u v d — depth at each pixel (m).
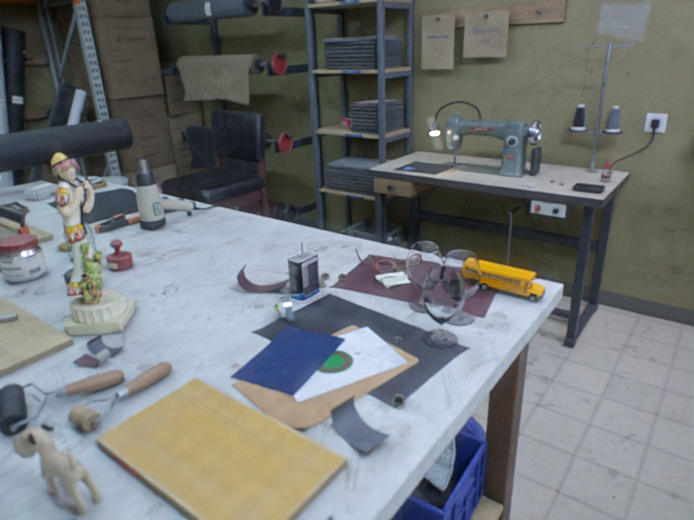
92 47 3.632
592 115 2.599
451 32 2.828
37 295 1.305
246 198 2.752
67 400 0.903
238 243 1.599
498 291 1.230
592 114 2.598
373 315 1.143
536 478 1.766
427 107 3.132
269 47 3.731
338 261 1.437
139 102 3.908
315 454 0.741
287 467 0.720
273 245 1.571
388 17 3.097
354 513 0.664
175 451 0.757
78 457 0.775
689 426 1.970
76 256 1.080
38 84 3.943
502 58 2.774
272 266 1.421
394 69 2.939
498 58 2.787
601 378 2.265
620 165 2.595
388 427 0.810
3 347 1.048
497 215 3.083
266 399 0.883
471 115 2.981
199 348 1.045
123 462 0.746
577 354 2.441
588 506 1.653
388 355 0.990
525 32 2.664
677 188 2.478
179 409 0.846
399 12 3.044
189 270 1.417
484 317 1.117
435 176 2.621
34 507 0.692
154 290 1.307
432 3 2.908
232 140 2.849
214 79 3.474
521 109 2.800
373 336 1.055
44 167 2.436
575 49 2.550
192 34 4.176
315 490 0.683
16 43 3.577
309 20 3.032
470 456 1.422
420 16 2.975
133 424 0.816
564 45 2.574
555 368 2.345
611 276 2.797
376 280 1.310
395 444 0.775
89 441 0.806
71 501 0.699
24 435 0.686
